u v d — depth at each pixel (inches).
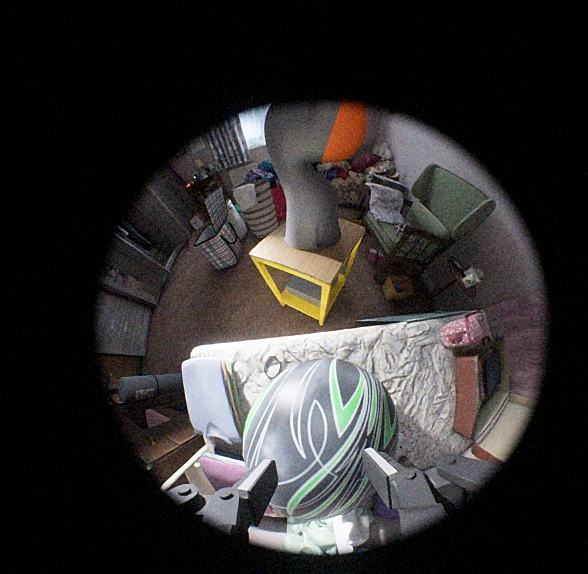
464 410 9.17
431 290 40.30
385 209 26.84
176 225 30.81
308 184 7.15
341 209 54.69
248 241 44.85
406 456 9.52
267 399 4.62
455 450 8.69
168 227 27.91
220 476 5.19
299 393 4.45
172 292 37.20
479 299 19.48
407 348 13.56
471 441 8.61
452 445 9.17
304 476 2.09
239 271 40.25
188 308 35.55
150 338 29.85
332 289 32.83
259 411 4.19
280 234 16.08
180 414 15.15
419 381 12.54
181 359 30.14
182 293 37.22
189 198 32.93
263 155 28.92
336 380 5.04
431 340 13.98
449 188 10.70
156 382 15.61
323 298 18.60
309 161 5.31
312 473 2.16
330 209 10.42
